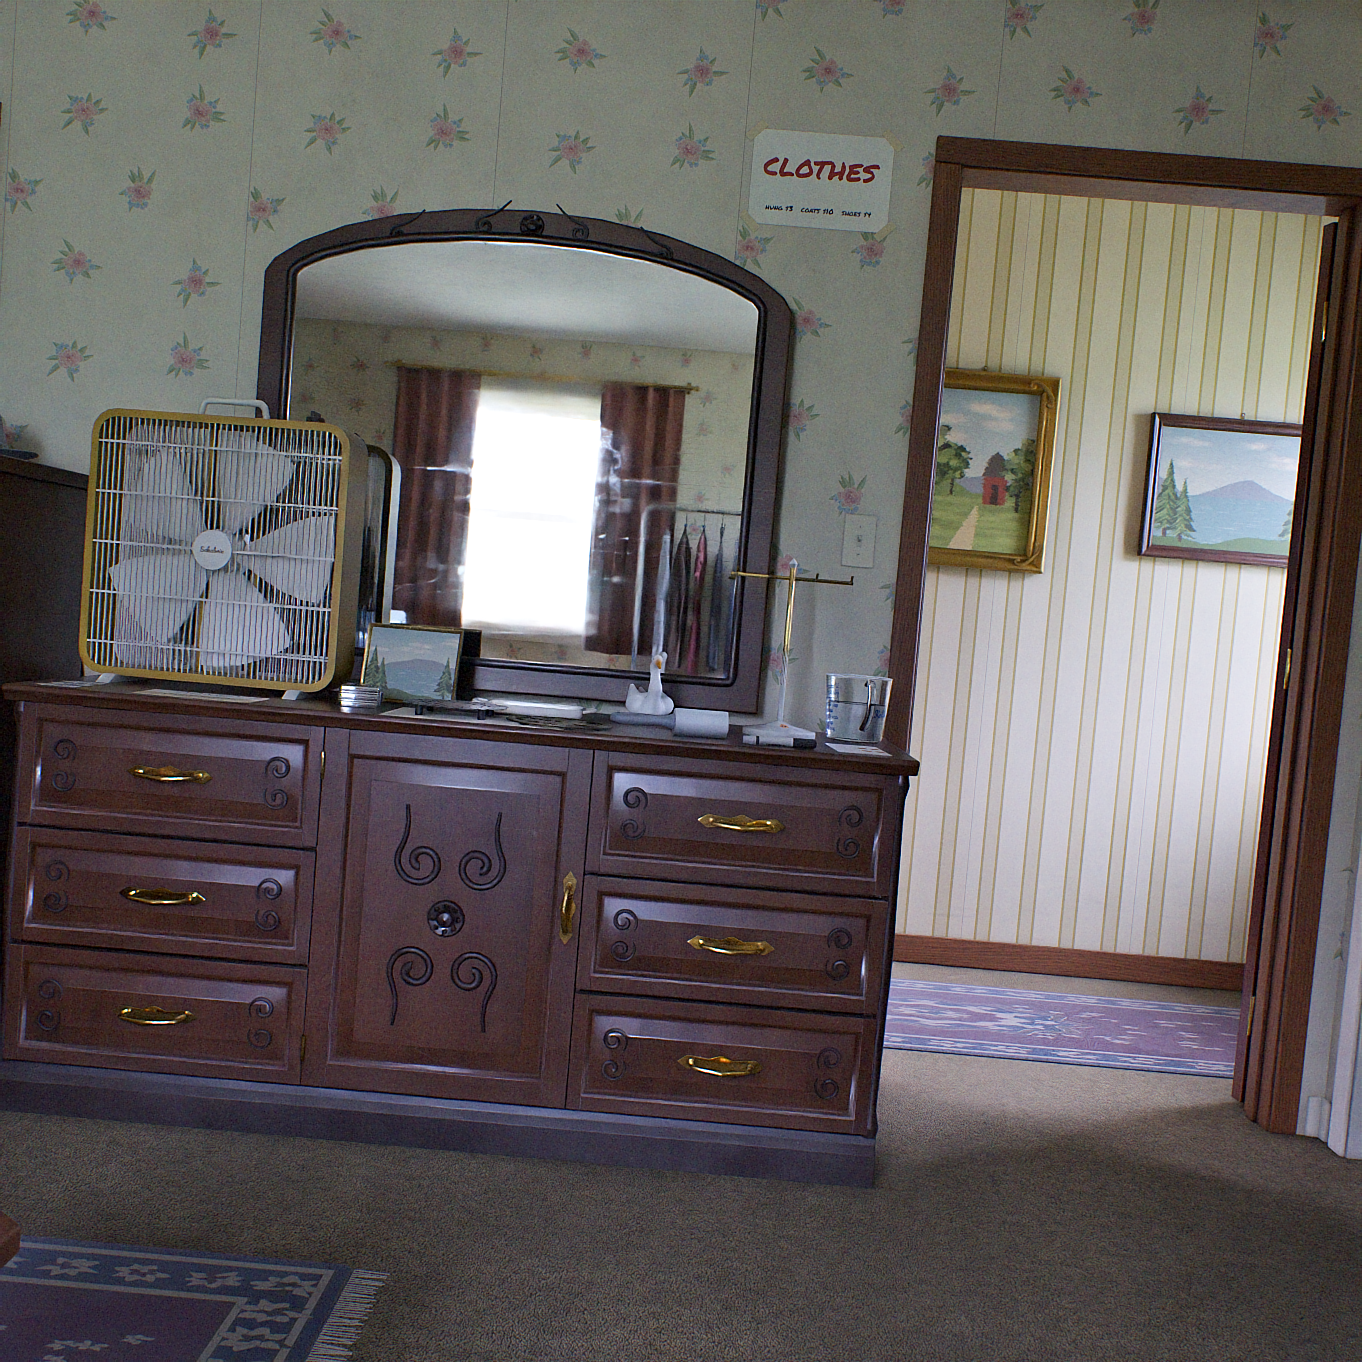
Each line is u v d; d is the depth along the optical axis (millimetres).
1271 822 2993
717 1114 2419
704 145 2805
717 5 2790
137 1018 2390
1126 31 2777
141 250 2838
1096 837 4092
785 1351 1850
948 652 4073
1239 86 2778
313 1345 1765
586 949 2409
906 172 2800
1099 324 4016
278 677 2699
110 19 2815
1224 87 2779
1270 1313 2074
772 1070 2414
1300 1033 2859
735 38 2793
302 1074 2430
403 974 2411
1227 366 4015
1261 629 4051
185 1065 2433
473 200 2819
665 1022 2420
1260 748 4069
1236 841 4084
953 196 2786
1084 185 2839
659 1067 2418
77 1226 2035
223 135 2823
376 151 2818
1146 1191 2507
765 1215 2270
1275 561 4022
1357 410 2792
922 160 2798
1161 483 4029
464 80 2808
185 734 2411
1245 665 4057
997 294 4017
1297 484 2982
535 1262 2041
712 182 2808
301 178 2824
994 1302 2036
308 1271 1947
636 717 2447
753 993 2407
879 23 2786
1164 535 4037
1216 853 4087
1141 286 4008
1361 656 2831
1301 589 2932
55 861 2417
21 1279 1860
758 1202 2319
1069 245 4006
